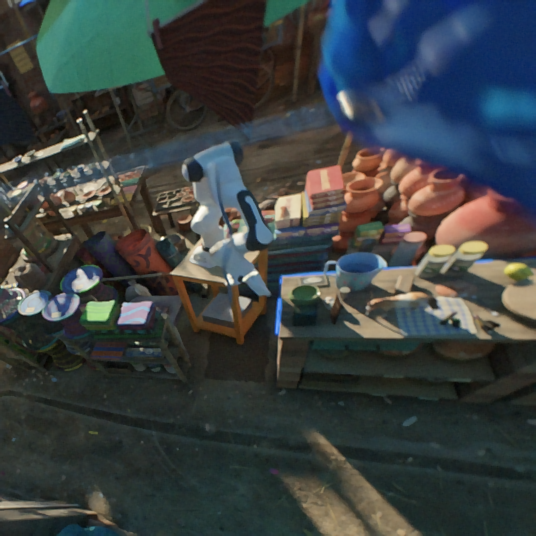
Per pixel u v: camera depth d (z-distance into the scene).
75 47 1.146
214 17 0.675
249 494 1.665
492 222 1.128
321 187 1.521
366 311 1.228
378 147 0.160
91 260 2.547
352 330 1.207
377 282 1.280
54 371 2.777
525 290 0.993
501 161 0.137
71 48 1.157
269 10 0.844
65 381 2.656
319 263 1.893
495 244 1.147
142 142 4.992
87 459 2.154
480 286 1.119
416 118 0.161
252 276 1.189
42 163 6.390
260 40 0.675
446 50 0.154
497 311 1.053
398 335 1.131
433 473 1.432
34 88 5.743
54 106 5.964
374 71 0.176
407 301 1.080
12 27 4.967
